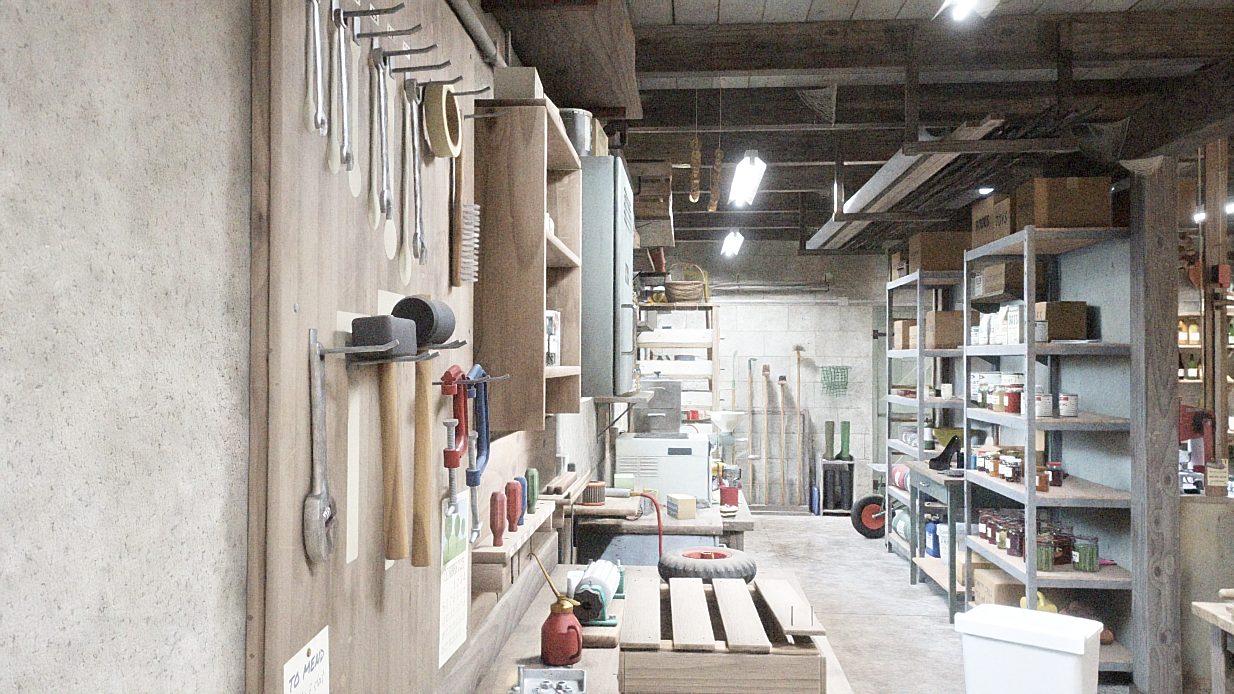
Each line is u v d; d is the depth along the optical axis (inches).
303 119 35.72
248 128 34.28
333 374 38.72
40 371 23.46
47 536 23.76
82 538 25.09
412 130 48.08
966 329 212.13
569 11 75.21
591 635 76.36
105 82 26.03
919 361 253.77
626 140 115.49
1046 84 175.75
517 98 66.07
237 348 33.45
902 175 173.43
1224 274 170.37
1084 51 142.06
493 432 76.97
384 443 40.42
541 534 96.04
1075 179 173.90
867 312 372.72
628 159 196.58
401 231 47.76
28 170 23.05
